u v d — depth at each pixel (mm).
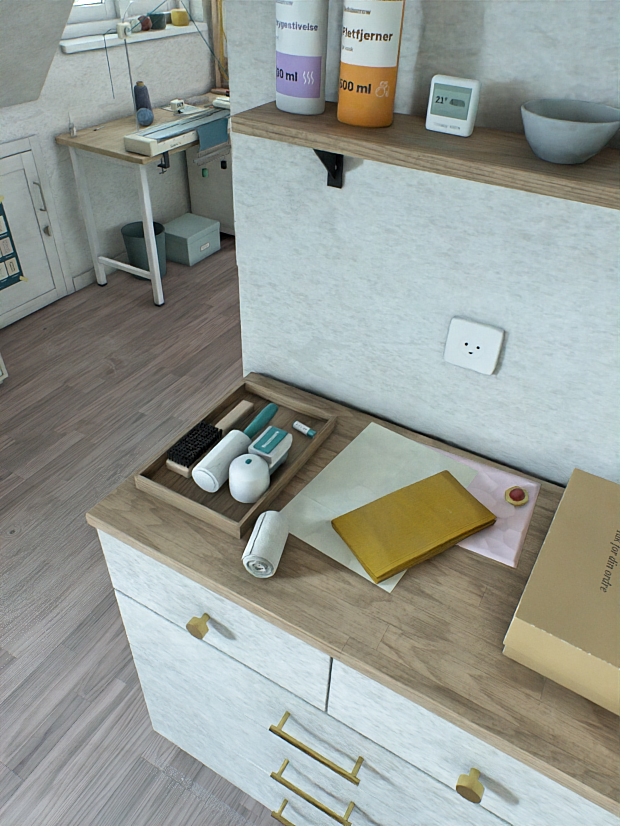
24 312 2952
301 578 846
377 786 936
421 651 768
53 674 1601
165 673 1141
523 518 946
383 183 891
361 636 781
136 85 2947
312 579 845
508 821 790
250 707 1023
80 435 2325
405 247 928
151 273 2991
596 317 841
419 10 749
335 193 938
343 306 1046
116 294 3183
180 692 1156
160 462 993
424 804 887
